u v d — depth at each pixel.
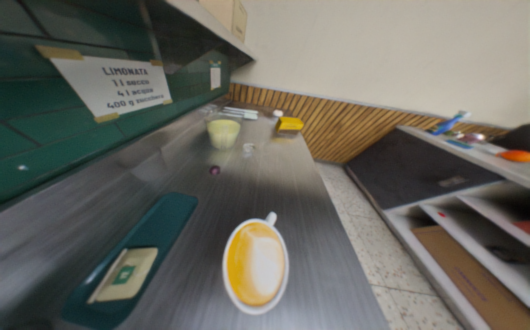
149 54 0.298
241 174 0.358
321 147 1.376
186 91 0.479
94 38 0.203
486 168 0.613
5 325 0.130
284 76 0.907
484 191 0.636
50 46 0.166
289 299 0.173
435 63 0.750
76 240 0.192
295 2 0.647
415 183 0.845
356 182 1.334
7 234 0.162
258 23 0.722
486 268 0.594
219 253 0.204
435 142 0.809
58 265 0.169
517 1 0.562
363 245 0.826
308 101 1.013
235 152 0.443
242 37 0.451
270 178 0.361
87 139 0.233
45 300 0.146
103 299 0.148
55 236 0.193
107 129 0.259
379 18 0.650
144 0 0.116
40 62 0.163
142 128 0.340
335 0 0.626
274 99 1.037
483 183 0.611
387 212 0.975
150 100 0.334
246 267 0.165
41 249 0.179
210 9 0.328
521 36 0.633
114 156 0.264
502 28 0.622
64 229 0.201
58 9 0.164
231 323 0.151
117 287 0.155
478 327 0.539
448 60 0.733
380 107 0.974
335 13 0.657
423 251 0.770
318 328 0.156
